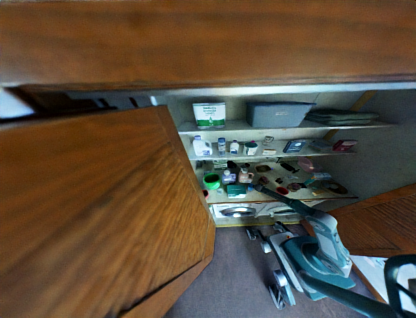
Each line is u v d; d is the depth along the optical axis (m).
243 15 0.087
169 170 0.231
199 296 0.918
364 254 0.804
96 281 0.106
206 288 0.955
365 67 0.116
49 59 0.103
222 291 0.938
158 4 0.082
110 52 0.101
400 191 0.605
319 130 1.167
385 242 0.697
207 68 0.112
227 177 1.024
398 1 0.085
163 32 0.093
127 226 0.133
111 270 0.115
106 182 0.105
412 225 0.587
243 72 0.116
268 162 1.487
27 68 0.107
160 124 0.189
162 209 0.204
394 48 0.106
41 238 0.068
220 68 0.113
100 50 0.100
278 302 0.820
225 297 0.910
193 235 0.417
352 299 0.349
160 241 0.200
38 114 0.110
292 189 0.993
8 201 0.058
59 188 0.076
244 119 1.022
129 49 0.100
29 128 0.064
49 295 0.074
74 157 0.083
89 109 0.159
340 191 1.015
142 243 0.156
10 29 0.088
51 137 0.072
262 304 0.874
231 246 1.215
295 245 0.705
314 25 0.093
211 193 1.042
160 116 0.188
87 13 0.084
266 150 0.924
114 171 0.113
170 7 0.083
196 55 0.104
